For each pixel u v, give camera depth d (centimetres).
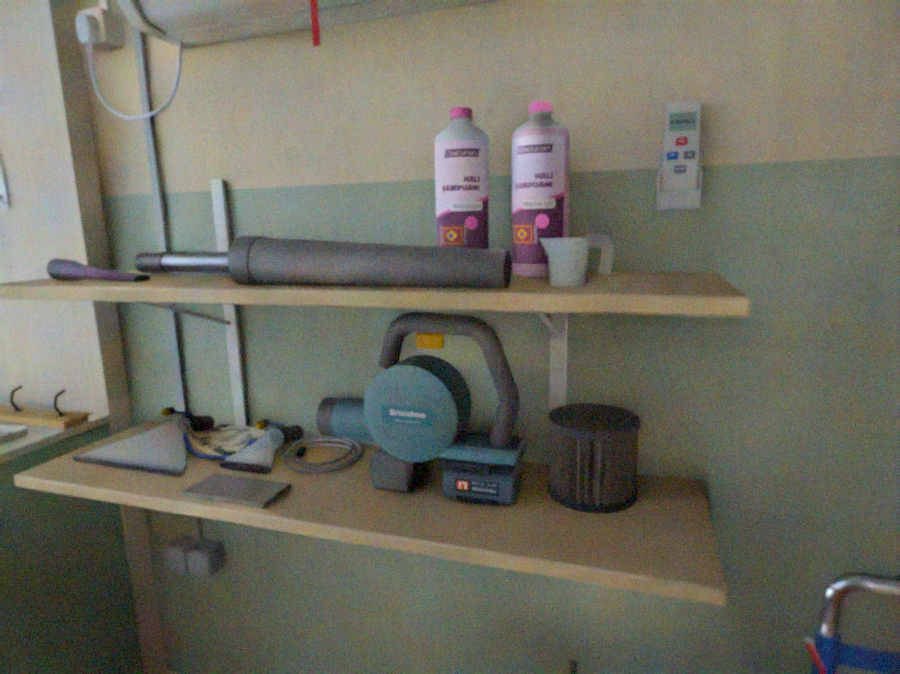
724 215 88.7
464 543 77.4
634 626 106.6
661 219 91.7
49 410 127.3
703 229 90.0
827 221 84.6
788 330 89.0
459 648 120.0
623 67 89.1
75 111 119.4
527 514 84.7
